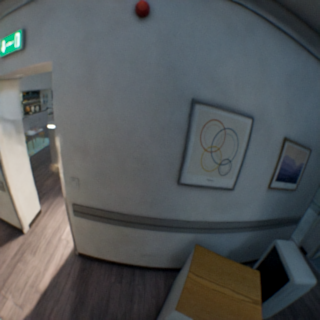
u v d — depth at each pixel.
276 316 0.635
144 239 1.403
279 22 0.410
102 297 1.300
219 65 0.723
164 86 0.856
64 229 2.094
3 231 1.767
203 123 0.885
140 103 0.924
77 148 1.124
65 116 1.037
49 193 2.810
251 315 0.460
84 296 1.283
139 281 1.495
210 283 0.776
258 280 0.655
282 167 0.837
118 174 1.153
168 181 1.108
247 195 1.032
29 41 0.827
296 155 0.748
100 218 1.352
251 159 0.906
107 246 1.543
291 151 0.755
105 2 0.683
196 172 1.028
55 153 3.607
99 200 1.288
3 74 0.967
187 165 1.019
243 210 1.098
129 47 0.793
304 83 0.507
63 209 2.474
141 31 0.740
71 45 0.827
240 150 0.893
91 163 1.155
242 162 0.912
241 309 0.527
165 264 1.546
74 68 0.890
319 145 0.614
